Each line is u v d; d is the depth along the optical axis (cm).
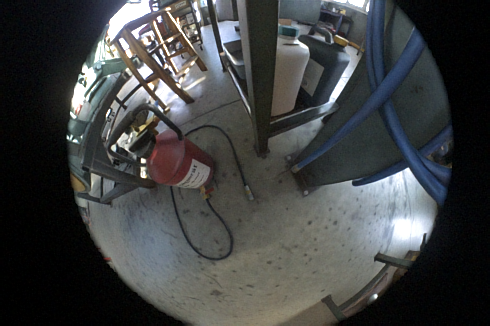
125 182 24.9
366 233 31.5
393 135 5.3
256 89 19.3
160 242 31.2
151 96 55.5
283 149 54.9
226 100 69.7
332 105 45.3
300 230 38.7
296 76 25.4
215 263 31.0
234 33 160.9
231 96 71.1
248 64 15.3
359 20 100.4
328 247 33.0
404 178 39.5
